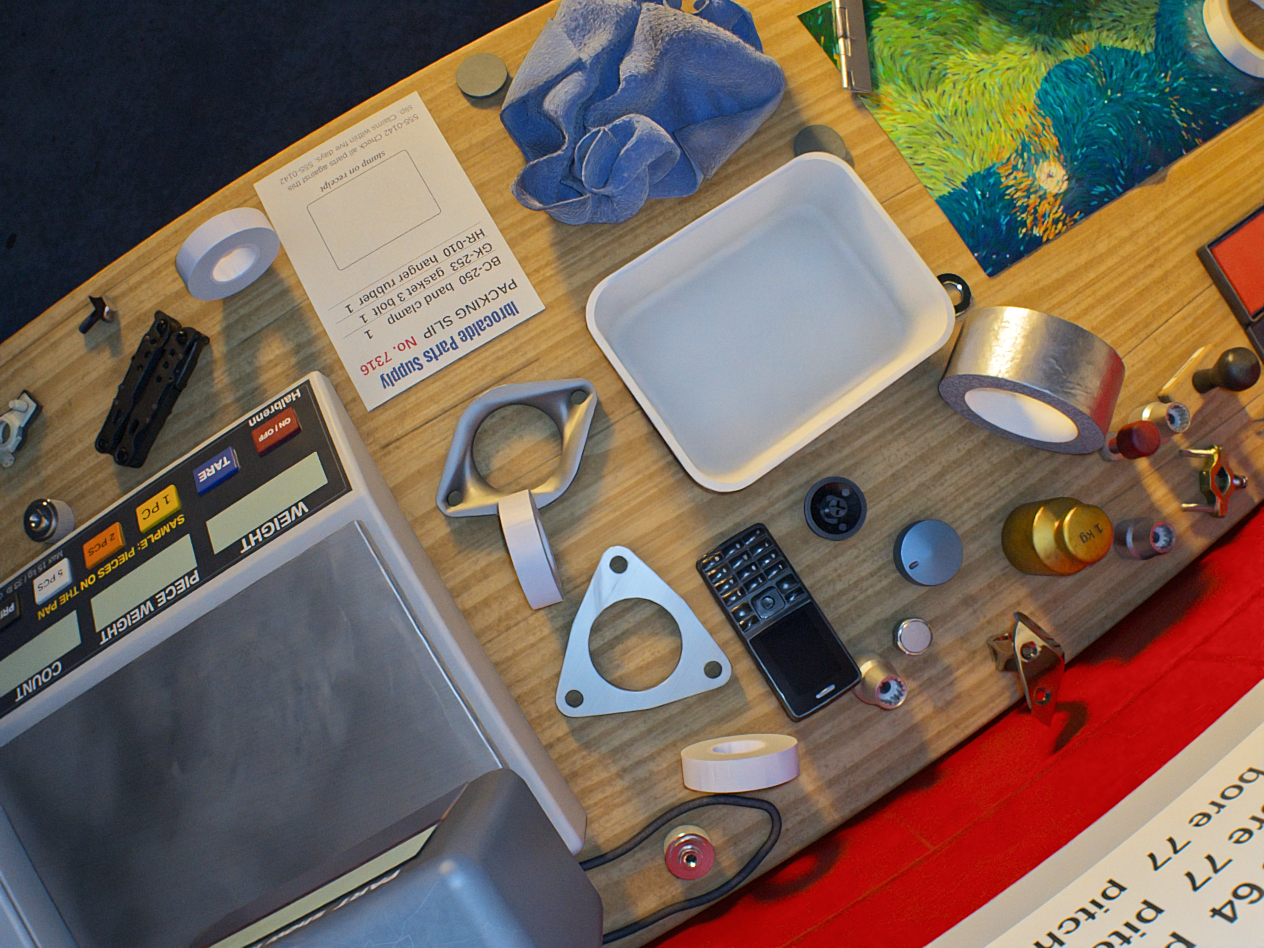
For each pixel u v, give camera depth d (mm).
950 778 537
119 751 455
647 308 598
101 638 486
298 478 511
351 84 1578
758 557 567
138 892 444
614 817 557
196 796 454
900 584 582
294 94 1573
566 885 232
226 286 579
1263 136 639
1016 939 306
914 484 591
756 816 559
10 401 559
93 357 589
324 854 452
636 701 558
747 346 597
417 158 613
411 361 593
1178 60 644
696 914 562
